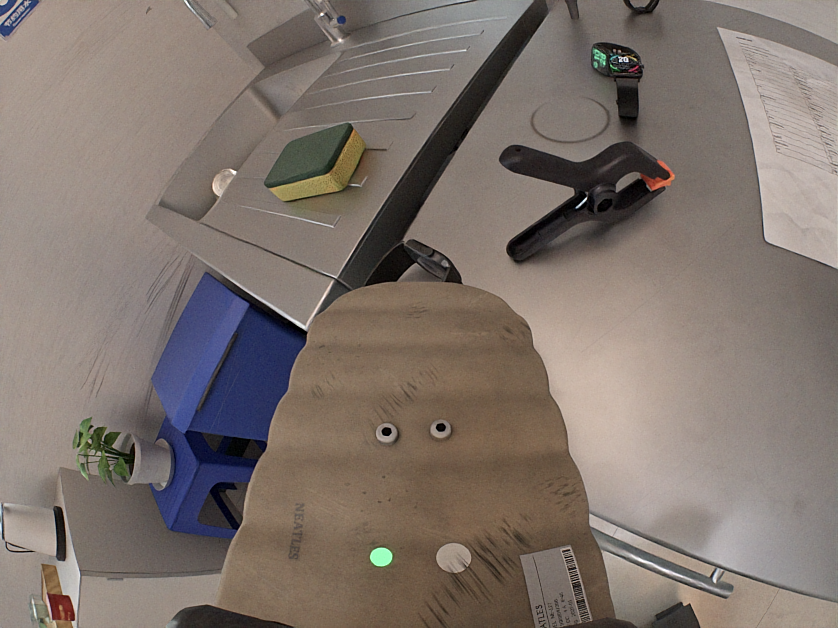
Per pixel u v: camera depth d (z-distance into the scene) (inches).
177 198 28.41
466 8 15.33
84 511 23.83
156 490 32.09
